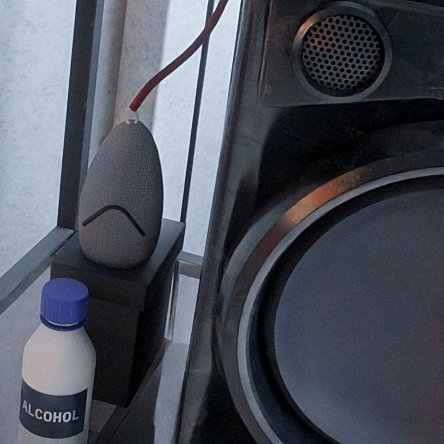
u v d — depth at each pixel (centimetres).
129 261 65.8
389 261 51.0
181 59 62.1
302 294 51.0
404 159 44.8
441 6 43.8
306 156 47.4
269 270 47.9
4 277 82.8
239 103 46.5
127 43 94.8
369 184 45.2
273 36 43.9
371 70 44.0
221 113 101.0
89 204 64.3
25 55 88.2
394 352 53.6
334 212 48.1
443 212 49.0
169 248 69.7
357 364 53.6
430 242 50.2
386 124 46.4
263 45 45.1
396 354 53.6
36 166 94.6
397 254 50.7
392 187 47.2
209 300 51.2
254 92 46.2
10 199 94.0
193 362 53.1
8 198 93.8
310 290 51.2
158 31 91.3
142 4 92.0
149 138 63.1
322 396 53.6
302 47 43.8
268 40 44.1
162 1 90.0
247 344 49.8
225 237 49.6
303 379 53.0
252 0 44.4
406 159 44.8
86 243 65.6
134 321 66.5
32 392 60.6
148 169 63.4
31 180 94.9
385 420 54.5
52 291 59.1
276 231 46.8
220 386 53.5
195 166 101.6
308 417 53.1
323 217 48.3
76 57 85.0
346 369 53.6
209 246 50.1
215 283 50.7
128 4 93.4
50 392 60.2
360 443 53.9
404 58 43.9
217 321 50.0
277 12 43.4
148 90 62.2
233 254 48.7
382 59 43.6
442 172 44.8
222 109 100.8
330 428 53.5
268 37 44.0
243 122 46.8
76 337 60.1
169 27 90.8
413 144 44.9
